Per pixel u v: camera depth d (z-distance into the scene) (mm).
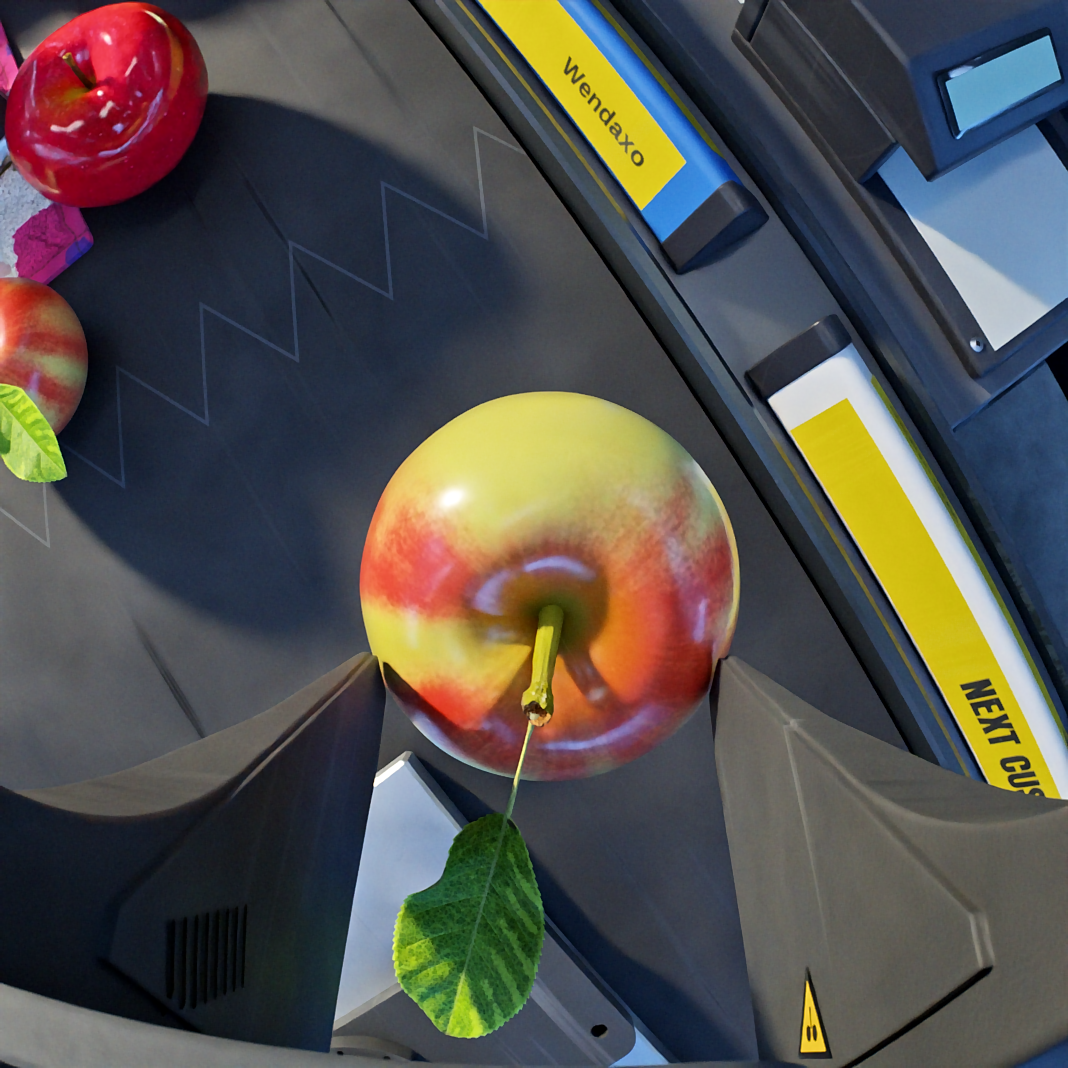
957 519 299
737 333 314
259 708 320
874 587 314
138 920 59
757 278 314
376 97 323
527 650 141
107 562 319
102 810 63
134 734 319
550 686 130
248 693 320
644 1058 304
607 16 291
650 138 286
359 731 130
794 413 302
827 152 320
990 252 317
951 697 305
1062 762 277
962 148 261
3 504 318
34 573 318
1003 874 54
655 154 288
